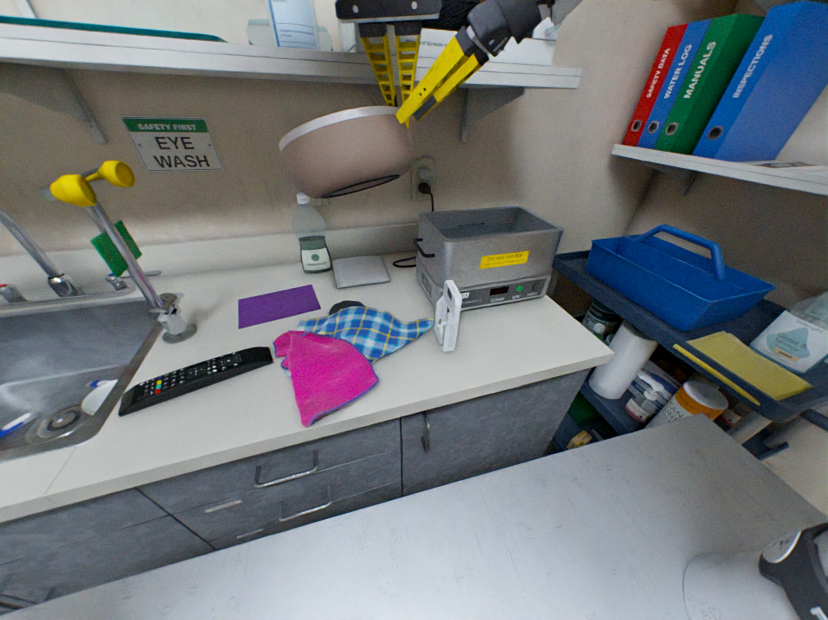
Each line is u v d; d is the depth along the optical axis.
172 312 0.575
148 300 0.535
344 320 0.616
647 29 0.821
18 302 0.664
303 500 0.622
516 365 0.567
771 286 0.769
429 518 0.346
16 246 0.685
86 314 0.684
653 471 0.398
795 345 0.643
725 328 0.792
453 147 0.847
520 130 0.877
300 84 0.667
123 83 0.587
